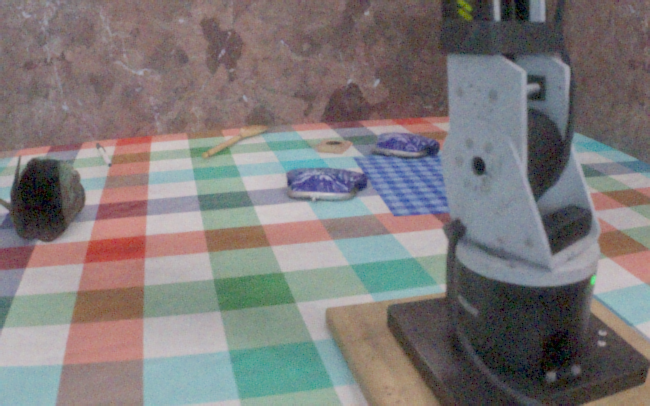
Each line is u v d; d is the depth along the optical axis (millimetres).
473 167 386
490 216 380
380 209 760
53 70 1065
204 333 495
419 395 391
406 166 924
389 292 560
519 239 367
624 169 919
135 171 929
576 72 1124
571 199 405
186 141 1098
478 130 373
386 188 833
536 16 385
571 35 1121
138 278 588
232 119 1174
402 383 404
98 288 566
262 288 570
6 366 433
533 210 356
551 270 361
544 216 424
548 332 371
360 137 1103
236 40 1131
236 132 1154
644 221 708
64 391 410
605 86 1041
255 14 1124
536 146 372
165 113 1141
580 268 362
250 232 696
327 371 445
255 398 415
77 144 1107
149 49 1098
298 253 642
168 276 593
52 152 1059
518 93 352
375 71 1209
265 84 1168
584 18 1070
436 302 476
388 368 421
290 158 979
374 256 633
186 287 571
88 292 558
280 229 704
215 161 971
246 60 1146
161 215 749
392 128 1168
